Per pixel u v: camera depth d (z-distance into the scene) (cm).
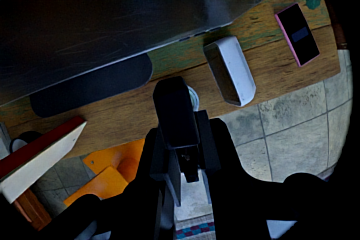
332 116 93.0
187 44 39.9
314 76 39.1
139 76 39.9
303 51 37.5
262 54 39.2
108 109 43.2
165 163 5.8
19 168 21.5
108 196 66.9
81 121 42.3
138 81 40.1
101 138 44.4
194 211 107.0
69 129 36.7
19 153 23.7
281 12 36.6
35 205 99.3
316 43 37.9
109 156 102.7
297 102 93.2
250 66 39.8
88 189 67.0
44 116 42.8
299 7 36.1
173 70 40.9
